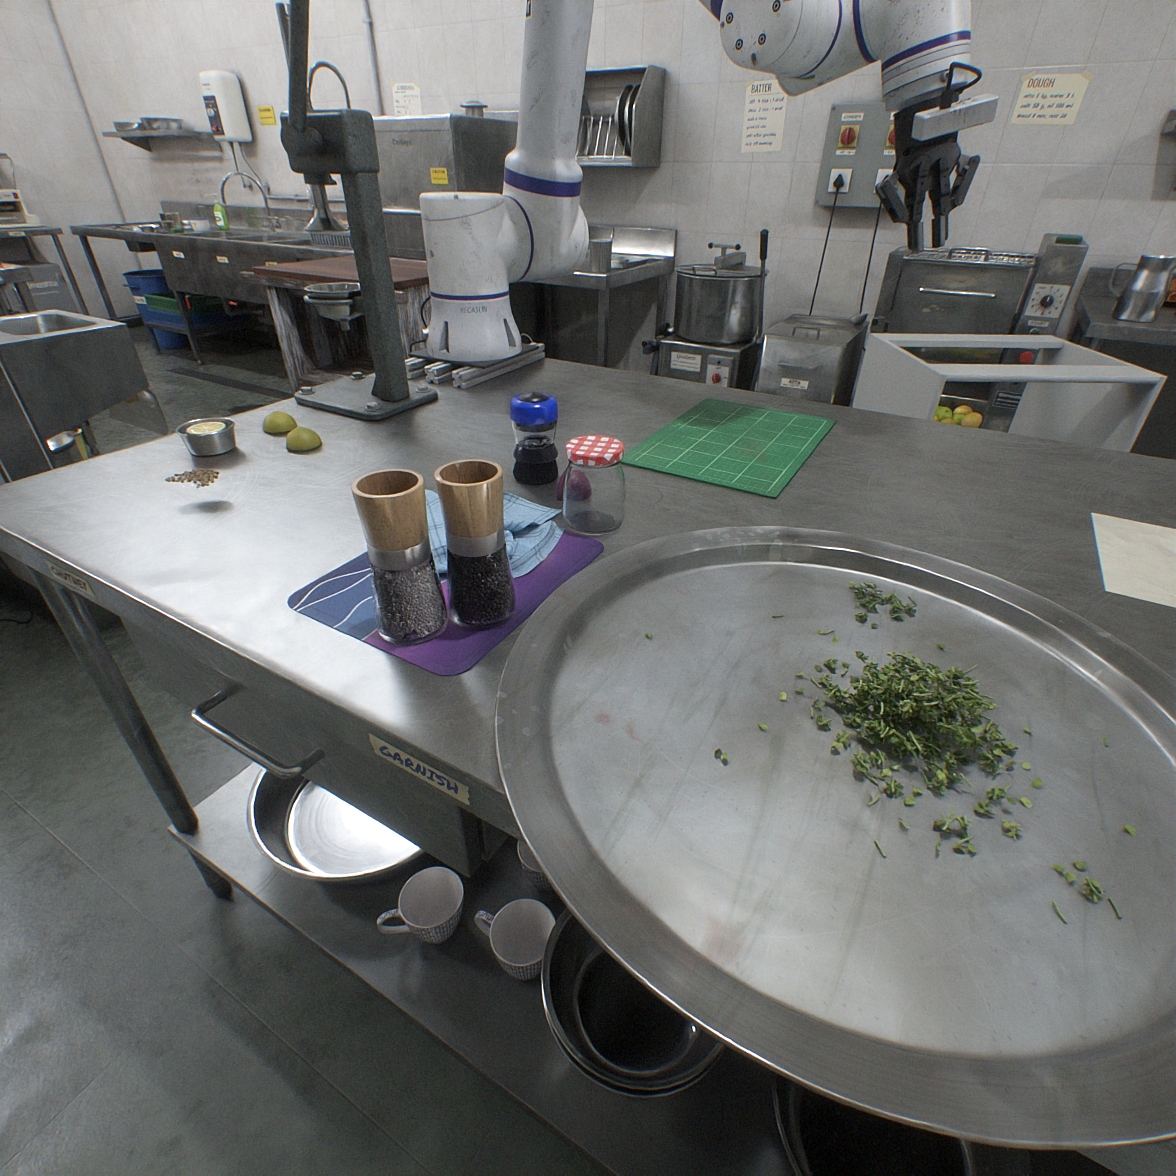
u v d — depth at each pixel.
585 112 3.148
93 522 0.754
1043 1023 0.317
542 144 1.193
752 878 0.380
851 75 2.611
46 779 1.538
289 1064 1.055
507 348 1.283
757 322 2.904
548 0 1.061
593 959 0.961
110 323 1.888
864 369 2.105
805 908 0.365
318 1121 0.992
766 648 0.565
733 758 0.458
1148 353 2.551
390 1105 1.010
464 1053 0.883
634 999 0.920
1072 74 2.298
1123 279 2.459
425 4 3.349
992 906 0.368
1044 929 0.357
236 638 0.571
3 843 1.392
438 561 0.657
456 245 1.166
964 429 1.063
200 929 1.239
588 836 0.403
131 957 1.194
